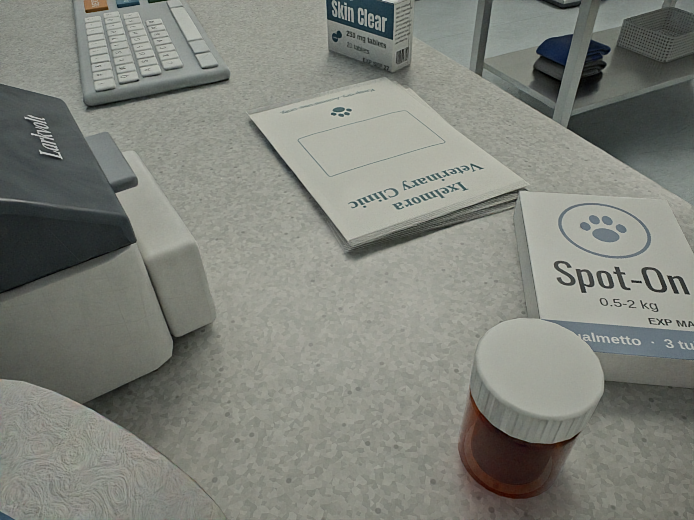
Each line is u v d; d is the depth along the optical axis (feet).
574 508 0.678
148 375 0.847
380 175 1.187
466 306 0.937
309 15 2.058
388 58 1.625
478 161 1.228
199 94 1.579
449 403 0.796
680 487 0.693
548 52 6.589
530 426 0.568
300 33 1.919
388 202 1.119
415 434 0.761
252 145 1.355
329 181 1.182
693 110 7.506
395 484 0.708
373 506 0.688
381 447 0.747
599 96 6.285
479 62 7.046
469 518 0.673
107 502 0.426
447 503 0.688
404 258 1.031
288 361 0.860
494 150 1.308
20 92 0.852
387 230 1.056
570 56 5.624
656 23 7.651
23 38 1.974
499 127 1.389
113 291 0.710
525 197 1.052
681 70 6.764
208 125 1.439
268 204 1.170
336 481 0.713
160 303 0.826
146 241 0.792
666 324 0.808
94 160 0.760
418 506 0.686
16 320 0.656
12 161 0.652
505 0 11.166
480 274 0.994
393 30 1.559
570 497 0.688
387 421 0.777
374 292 0.967
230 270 1.020
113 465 0.441
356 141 1.297
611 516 0.669
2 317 0.644
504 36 9.690
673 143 6.874
